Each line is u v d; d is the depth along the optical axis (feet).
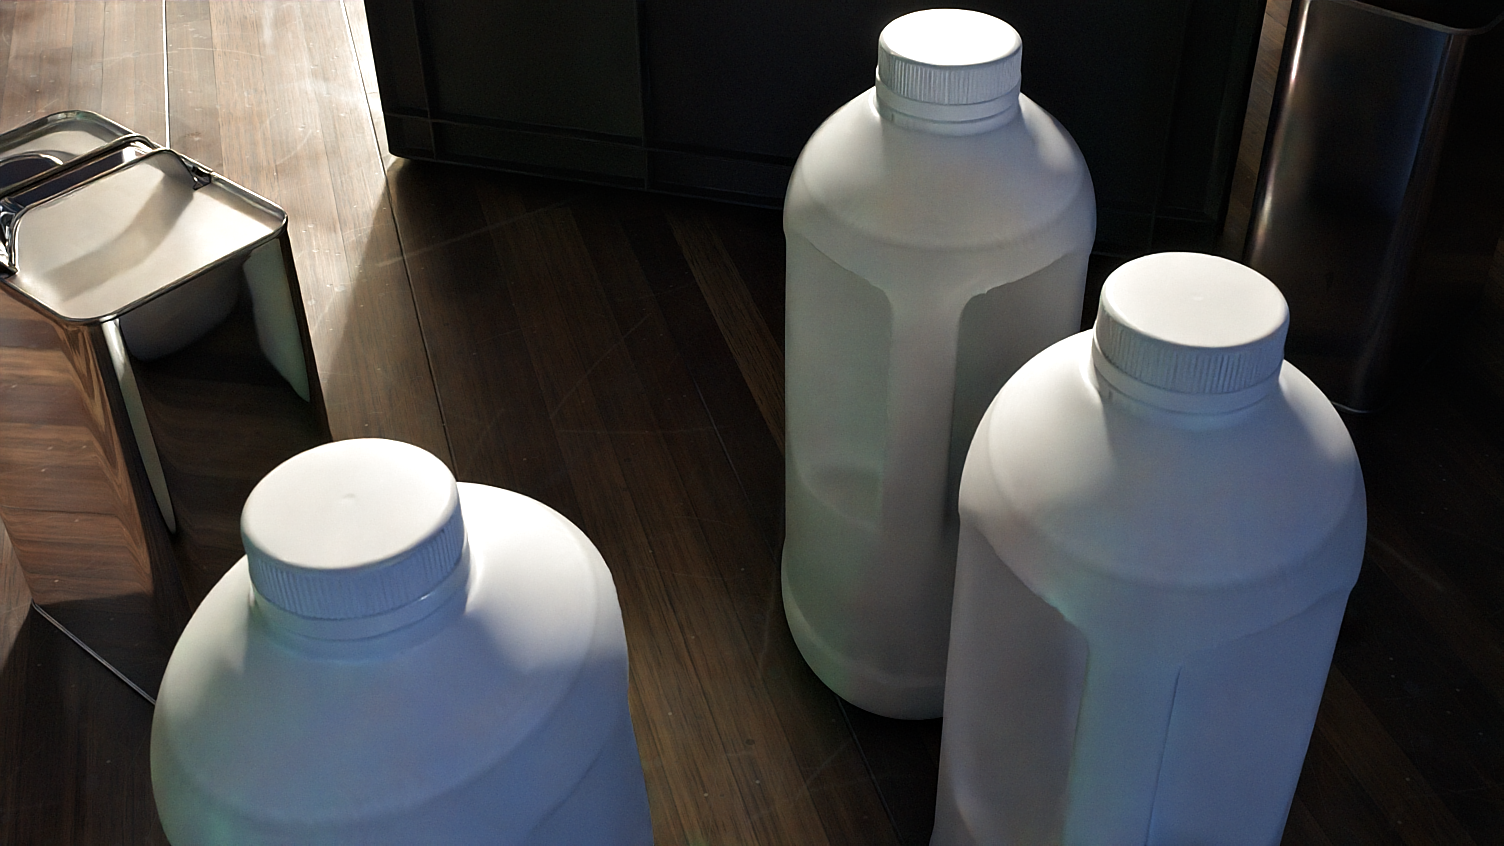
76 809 2.459
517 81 3.790
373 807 1.407
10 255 2.171
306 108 4.239
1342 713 2.578
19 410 2.353
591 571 1.645
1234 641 1.774
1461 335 3.381
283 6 4.742
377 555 1.403
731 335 3.412
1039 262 2.149
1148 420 1.692
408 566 1.413
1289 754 1.829
